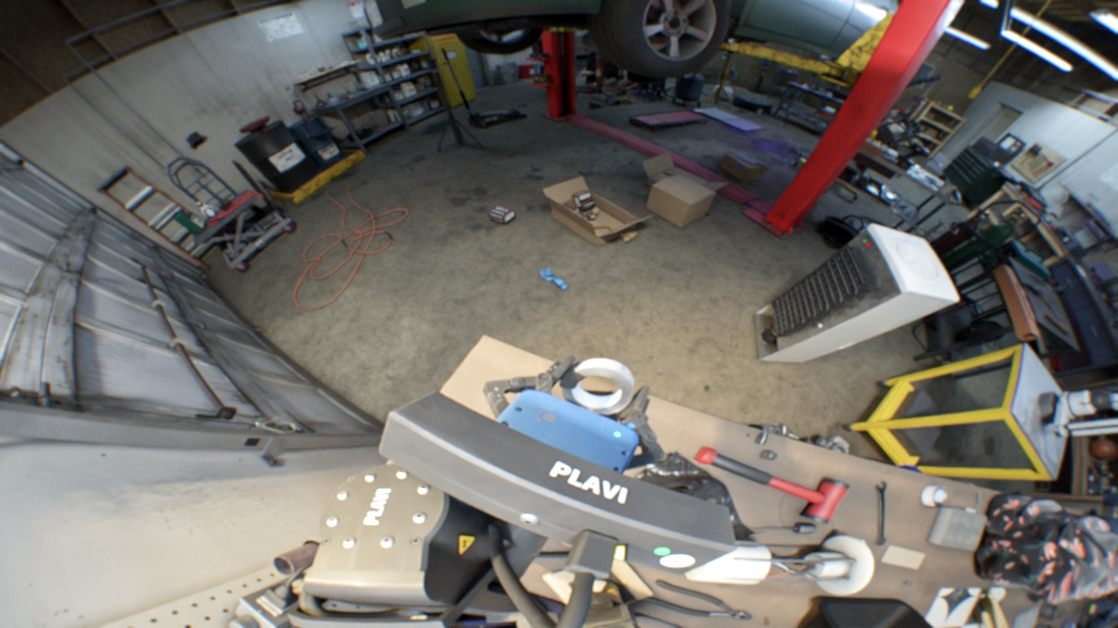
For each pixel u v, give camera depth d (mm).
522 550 112
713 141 2761
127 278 711
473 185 2349
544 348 1571
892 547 280
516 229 2028
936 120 2700
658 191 1864
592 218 2023
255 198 1699
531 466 84
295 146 2103
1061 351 515
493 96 3867
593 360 292
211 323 1138
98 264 557
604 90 3449
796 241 1922
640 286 1747
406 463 87
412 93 2955
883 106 787
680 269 1803
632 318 1641
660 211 2012
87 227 635
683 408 518
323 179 2595
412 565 58
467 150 2728
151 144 1096
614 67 3656
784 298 1301
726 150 2648
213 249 2243
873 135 1591
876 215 2136
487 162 2553
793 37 857
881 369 1366
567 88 2851
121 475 166
